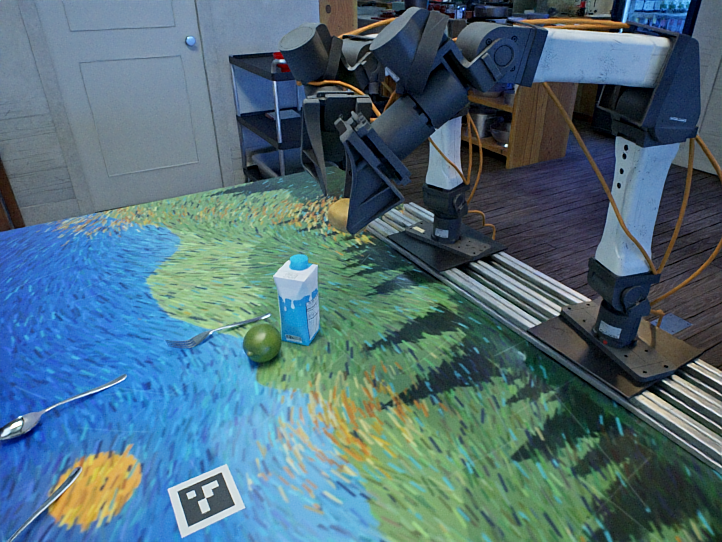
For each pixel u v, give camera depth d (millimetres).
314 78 733
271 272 1145
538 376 845
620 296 779
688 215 3177
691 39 592
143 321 986
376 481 672
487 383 831
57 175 3035
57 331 959
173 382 837
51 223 1378
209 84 3226
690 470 684
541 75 589
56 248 1252
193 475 682
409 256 1188
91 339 938
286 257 1205
